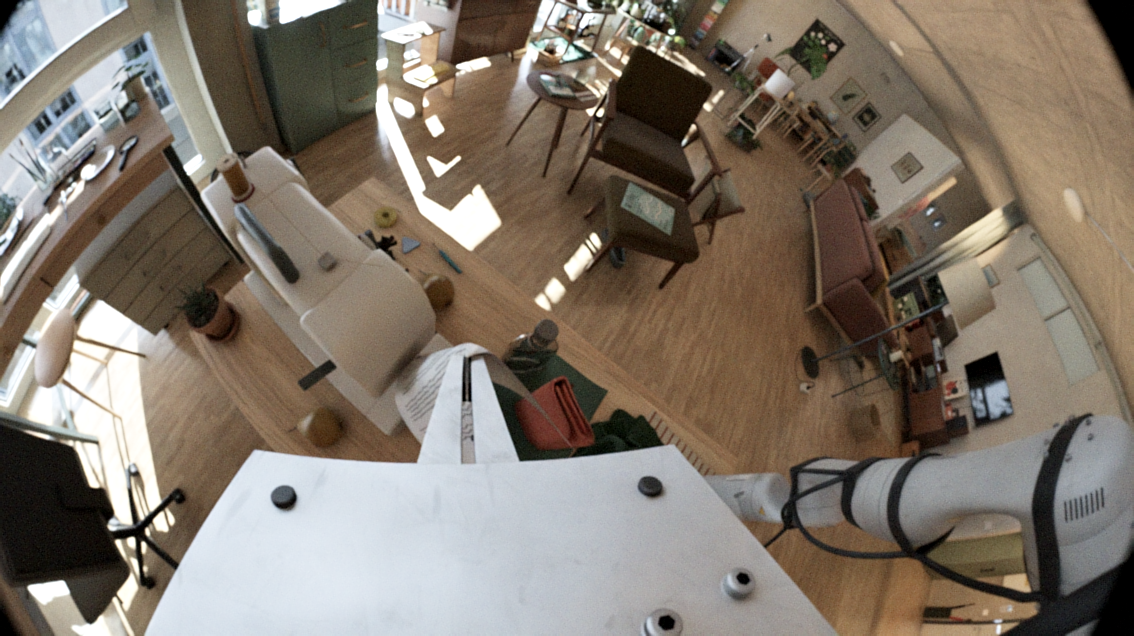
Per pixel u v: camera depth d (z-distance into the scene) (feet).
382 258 0.955
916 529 0.434
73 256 0.926
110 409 1.768
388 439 1.554
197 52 1.790
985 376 5.837
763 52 15.645
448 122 6.024
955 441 6.268
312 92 3.845
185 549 1.855
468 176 5.572
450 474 0.222
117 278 1.615
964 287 3.016
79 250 0.985
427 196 5.113
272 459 0.186
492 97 6.870
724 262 7.137
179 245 2.374
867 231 6.849
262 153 0.938
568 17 8.323
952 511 0.323
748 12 14.011
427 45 5.321
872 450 6.994
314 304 0.825
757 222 8.725
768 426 5.670
